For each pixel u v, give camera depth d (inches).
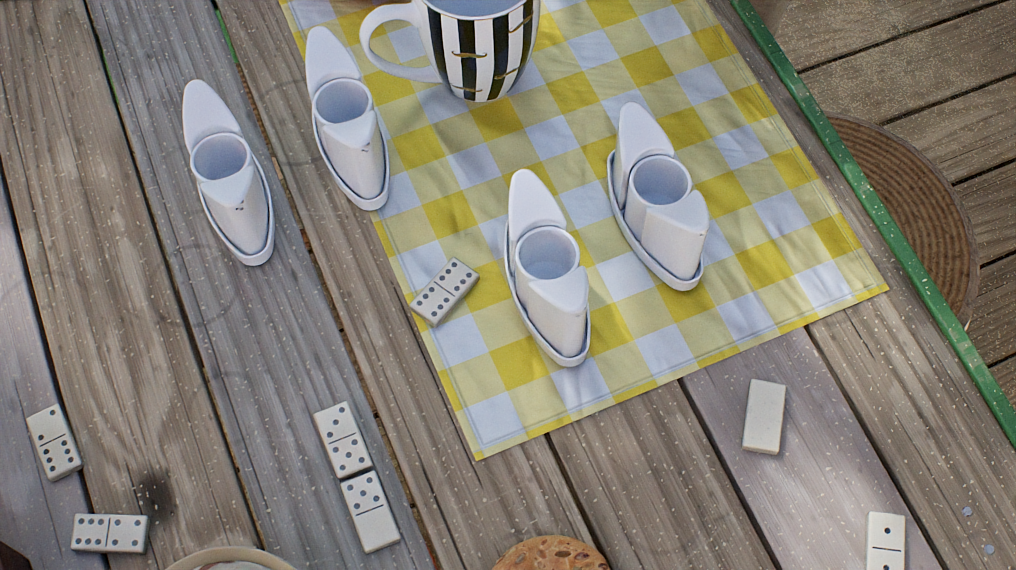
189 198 35.46
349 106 35.58
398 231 34.92
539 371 32.93
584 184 35.68
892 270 34.47
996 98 72.84
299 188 35.63
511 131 36.53
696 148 36.28
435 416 32.37
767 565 30.54
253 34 38.29
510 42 33.75
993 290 66.75
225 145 34.10
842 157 35.83
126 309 33.77
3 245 34.71
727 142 36.39
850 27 75.24
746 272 34.36
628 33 38.28
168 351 33.19
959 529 30.96
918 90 73.06
